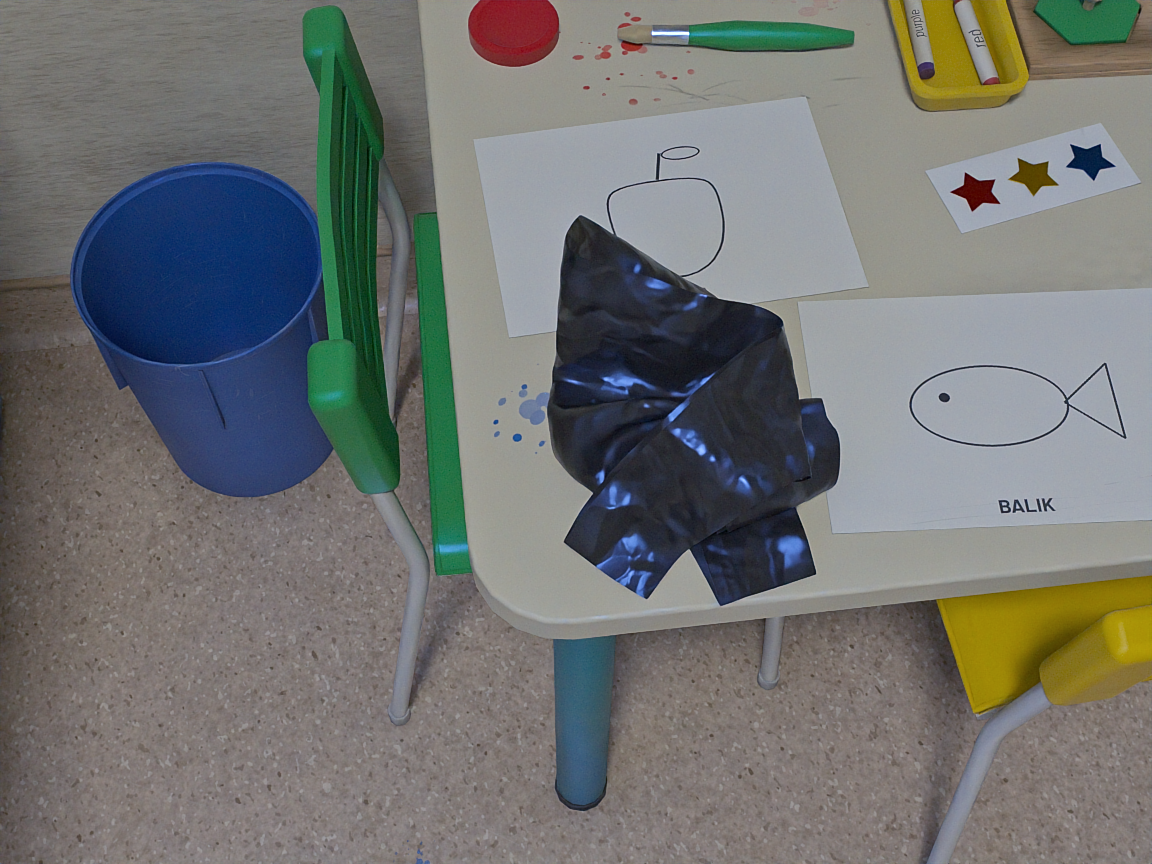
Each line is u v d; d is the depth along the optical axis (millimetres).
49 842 1197
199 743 1238
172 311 1340
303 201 1209
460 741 1240
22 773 1225
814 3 976
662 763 1232
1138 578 979
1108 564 776
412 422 1394
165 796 1216
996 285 863
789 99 933
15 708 1253
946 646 1285
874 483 796
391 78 1207
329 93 910
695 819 1209
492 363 835
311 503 1351
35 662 1273
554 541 779
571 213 887
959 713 1255
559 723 1058
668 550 771
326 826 1204
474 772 1227
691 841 1200
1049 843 1200
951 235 881
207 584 1311
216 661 1275
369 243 967
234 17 1132
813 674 1271
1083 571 779
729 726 1248
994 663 949
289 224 1253
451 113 927
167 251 1287
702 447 737
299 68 1185
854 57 952
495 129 921
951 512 788
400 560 1323
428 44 956
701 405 741
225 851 1194
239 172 1231
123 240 1238
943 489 795
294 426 1275
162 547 1328
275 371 1186
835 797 1218
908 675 1271
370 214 979
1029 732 1247
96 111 1199
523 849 1196
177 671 1270
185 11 1121
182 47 1151
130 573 1316
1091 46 940
